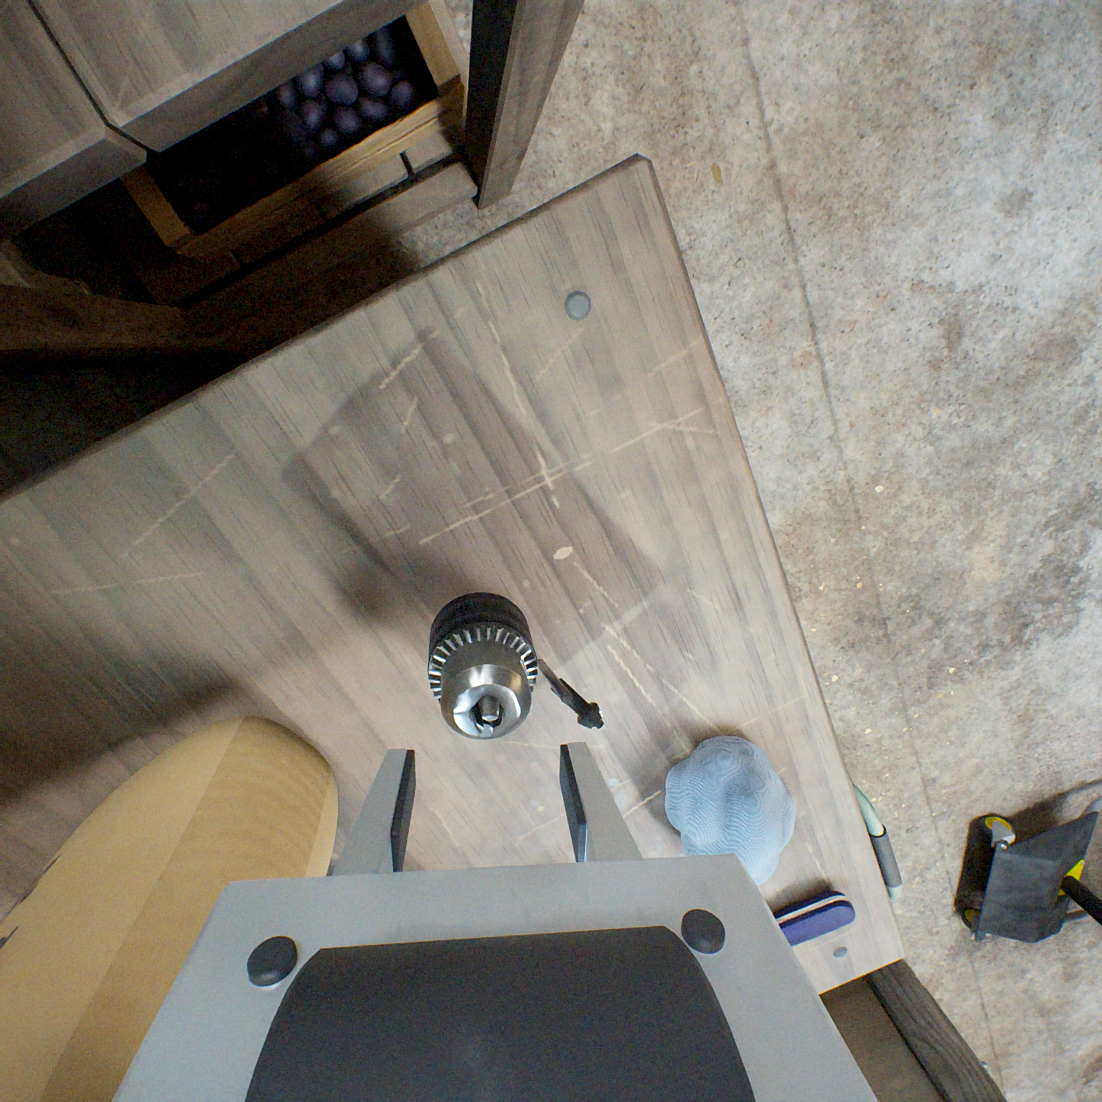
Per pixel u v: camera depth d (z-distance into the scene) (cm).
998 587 137.4
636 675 26.5
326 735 25.5
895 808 162.2
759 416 113.5
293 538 22.0
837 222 101.9
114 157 24.8
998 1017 212.2
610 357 21.0
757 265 102.8
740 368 109.4
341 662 24.3
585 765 15.2
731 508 24.0
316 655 24.0
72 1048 12.8
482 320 20.0
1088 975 209.6
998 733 156.2
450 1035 5.1
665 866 9.4
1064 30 95.1
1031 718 155.6
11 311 50.4
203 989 7.3
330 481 21.4
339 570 22.7
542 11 38.7
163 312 77.9
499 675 19.2
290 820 19.7
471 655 19.9
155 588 22.0
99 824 19.4
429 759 26.8
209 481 20.8
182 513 21.1
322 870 20.9
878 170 99.6
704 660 26.7
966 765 159.3
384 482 21.6
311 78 67.1
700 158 95.3
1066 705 155.5
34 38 21.6
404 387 20.5
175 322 79.9
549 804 28.8
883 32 92.1
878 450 119.7
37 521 20.5
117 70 22.2
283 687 24.3
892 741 152.1
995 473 125.4
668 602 25.3
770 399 112.5
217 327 84.2
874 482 122.4
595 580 24.4
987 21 93.4
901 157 99.3
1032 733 157.9
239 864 17.3
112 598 21.9
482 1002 5.4
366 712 25.4
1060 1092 244.1
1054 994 211.3
